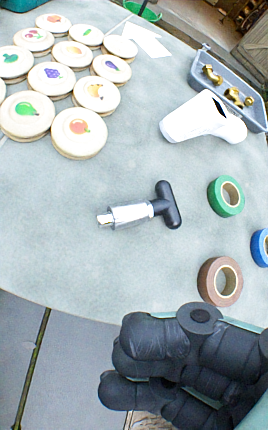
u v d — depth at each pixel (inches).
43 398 14.77
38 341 20.09
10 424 9.81
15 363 16.17
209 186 10.96
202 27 129.42
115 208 7.05
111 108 9.66
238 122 11.81
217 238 9.73
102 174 8.41
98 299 5.83
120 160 9.21
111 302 5.98
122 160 9.26
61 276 5.64
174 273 7.72
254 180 13.84
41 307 23.23
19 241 5.46
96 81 9.91
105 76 10.50
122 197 8.36
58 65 9.03
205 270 7.94
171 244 8.37
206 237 9.44
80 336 23.59
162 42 17.35
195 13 143.64
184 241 8.75
